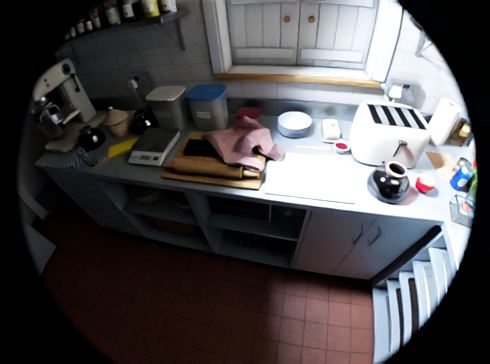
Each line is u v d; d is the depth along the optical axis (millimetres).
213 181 841
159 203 1309
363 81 918
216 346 1137
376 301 1134
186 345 1144
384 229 805
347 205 735
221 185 835
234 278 1425
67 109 1166
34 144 1683
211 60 1032
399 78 885
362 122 816
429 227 731
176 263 1524
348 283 1333
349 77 953
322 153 940
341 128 1067
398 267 959
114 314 1271
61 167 1021
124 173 943
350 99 1029
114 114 1099
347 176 816
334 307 1239
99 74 1235
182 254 1573
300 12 895
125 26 742
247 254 1422
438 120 855
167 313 1280
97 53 1120
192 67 1092
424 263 839
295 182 814
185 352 1116
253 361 1070
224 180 841
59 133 1075
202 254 1564
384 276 1084
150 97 1051
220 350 1121
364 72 995
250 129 1091
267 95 1123
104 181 1131
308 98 1082
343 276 1275
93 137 1069
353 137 908
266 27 980
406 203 717
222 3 894
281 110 1156
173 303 1325
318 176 828
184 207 1196
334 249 1021
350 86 980
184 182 874
